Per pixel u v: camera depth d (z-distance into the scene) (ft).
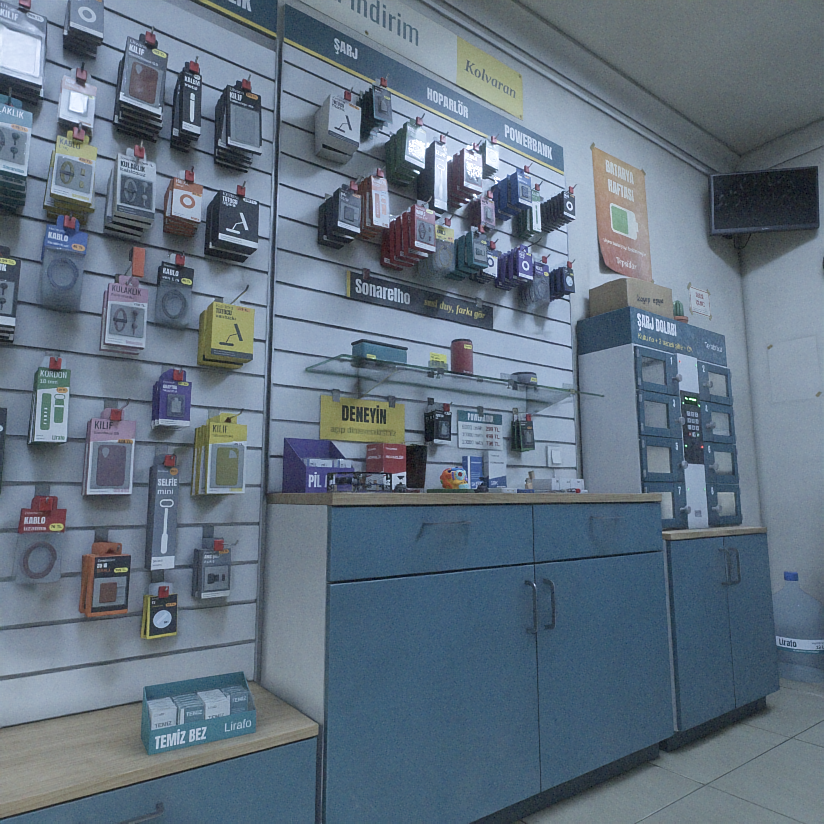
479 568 5.284
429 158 6.555
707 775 6.140
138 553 4.617
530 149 8.054
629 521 6.444
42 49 4.370
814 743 6.924
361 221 6.015
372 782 4.278
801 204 10.334
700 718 6.802
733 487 8.501
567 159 8.624
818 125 10.421
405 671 4.551
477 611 5.040
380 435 6.051
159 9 5.222
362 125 6.265
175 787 3.519
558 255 8.136
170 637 4.682
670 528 7.521
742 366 11.107
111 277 4.761
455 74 7.407
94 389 4.568
